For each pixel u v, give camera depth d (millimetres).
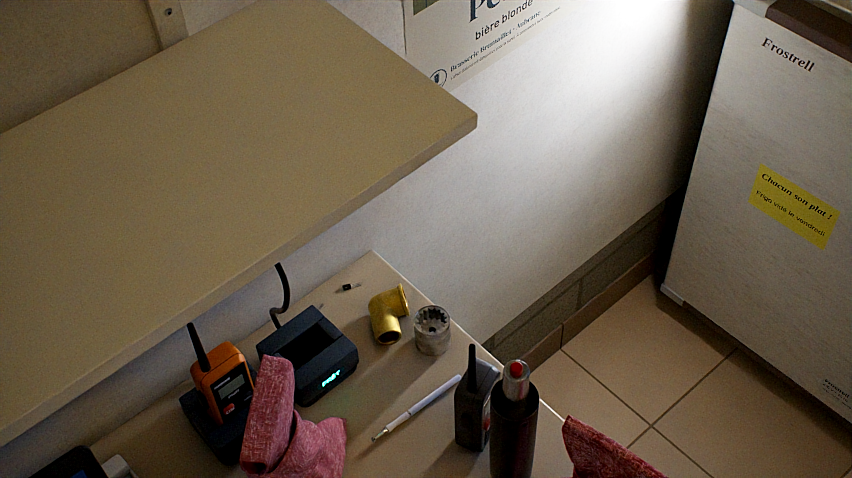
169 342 1247
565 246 1895
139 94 922
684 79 1823
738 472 1993
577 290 2066
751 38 1617
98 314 773
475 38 1314
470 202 1553
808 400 2086
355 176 853
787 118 1652
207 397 1161
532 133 1561
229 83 928
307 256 1339
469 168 1493
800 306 1879
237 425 1196
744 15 1603
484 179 1542
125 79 935
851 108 1549
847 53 1499
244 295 1295
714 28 1784
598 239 1983
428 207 1477
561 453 1215
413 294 1366
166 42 963
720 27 1798
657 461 2010
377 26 1170
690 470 1997
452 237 1578
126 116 905
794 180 1715
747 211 1843
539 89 1499
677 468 2000
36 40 885
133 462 1228
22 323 771
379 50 950
